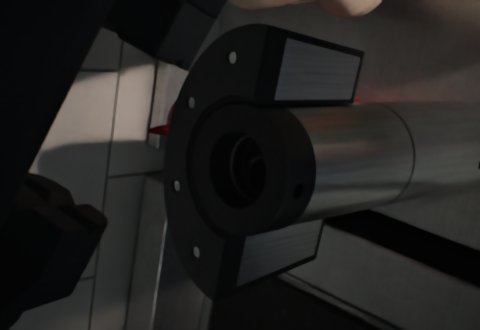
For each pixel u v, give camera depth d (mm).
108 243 665
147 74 642
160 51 100
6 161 63
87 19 62
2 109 58
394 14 535
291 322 627
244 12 643
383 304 572
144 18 100
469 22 493
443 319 536
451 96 507
